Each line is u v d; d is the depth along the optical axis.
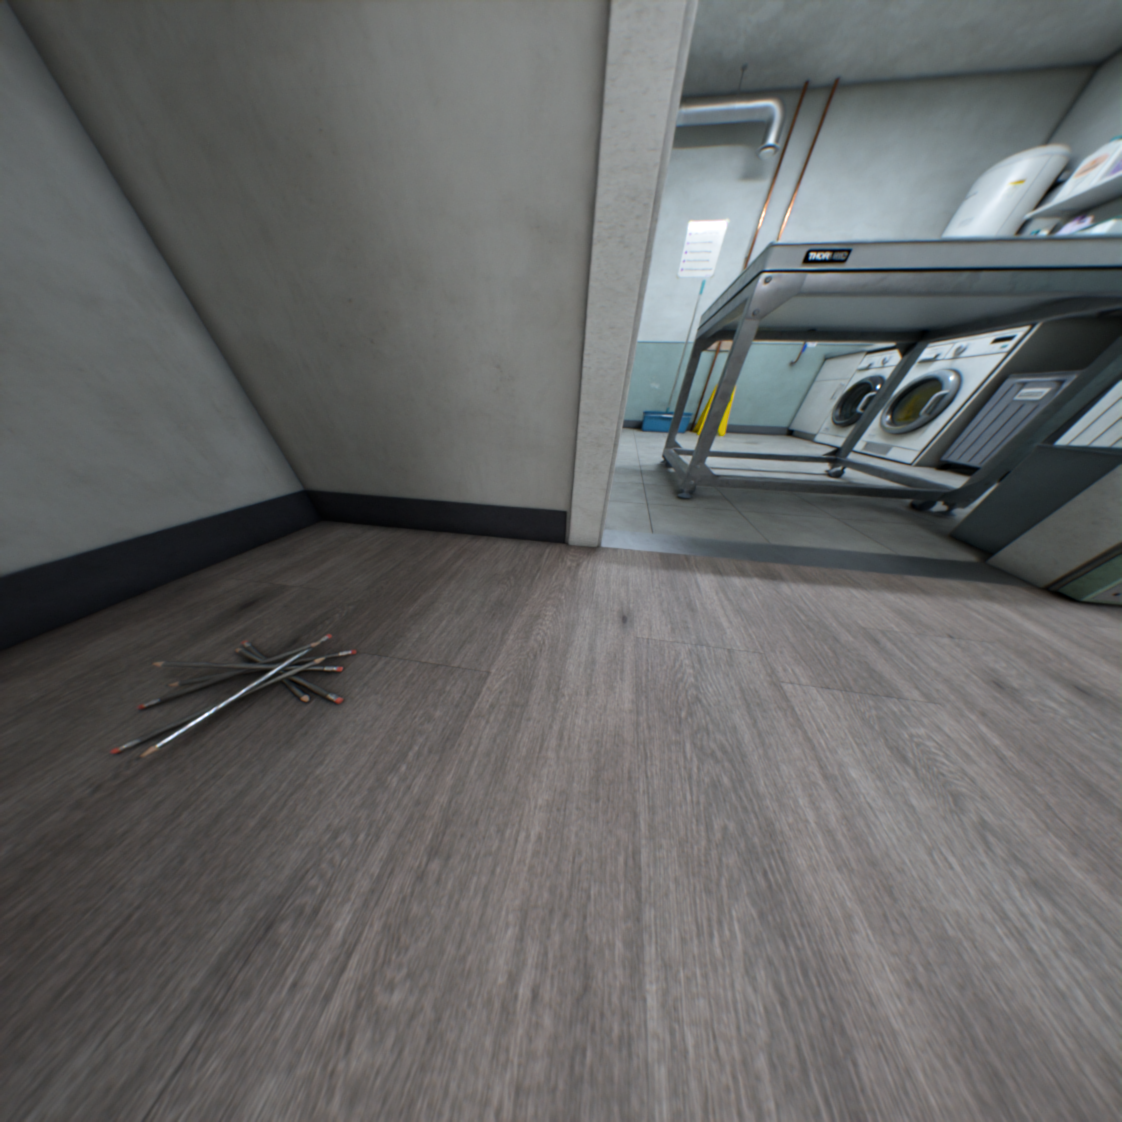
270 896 0.217
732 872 0.235
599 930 0.208
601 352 0.466
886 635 0.484
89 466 0.449
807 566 0.682
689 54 1.827
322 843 0.243
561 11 0.294
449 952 0.198
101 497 0.464
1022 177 1.851
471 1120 0.152
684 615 0.513
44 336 0.397
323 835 0.247
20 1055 0.163
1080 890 0.232
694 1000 0.185
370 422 0.616
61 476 0.427
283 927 0.205
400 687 0.372
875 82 1.948
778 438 3.117
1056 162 1.798
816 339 1.233
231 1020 0.174
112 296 0.443
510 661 0.414
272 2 0.316
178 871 0.226
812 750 0.320
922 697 0.383
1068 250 0.610
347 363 0.546
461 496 0.705
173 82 0.361
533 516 0.705
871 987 0.191
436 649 0.429
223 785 0.276
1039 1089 0.164
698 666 0.416
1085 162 1.652
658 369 3.174
